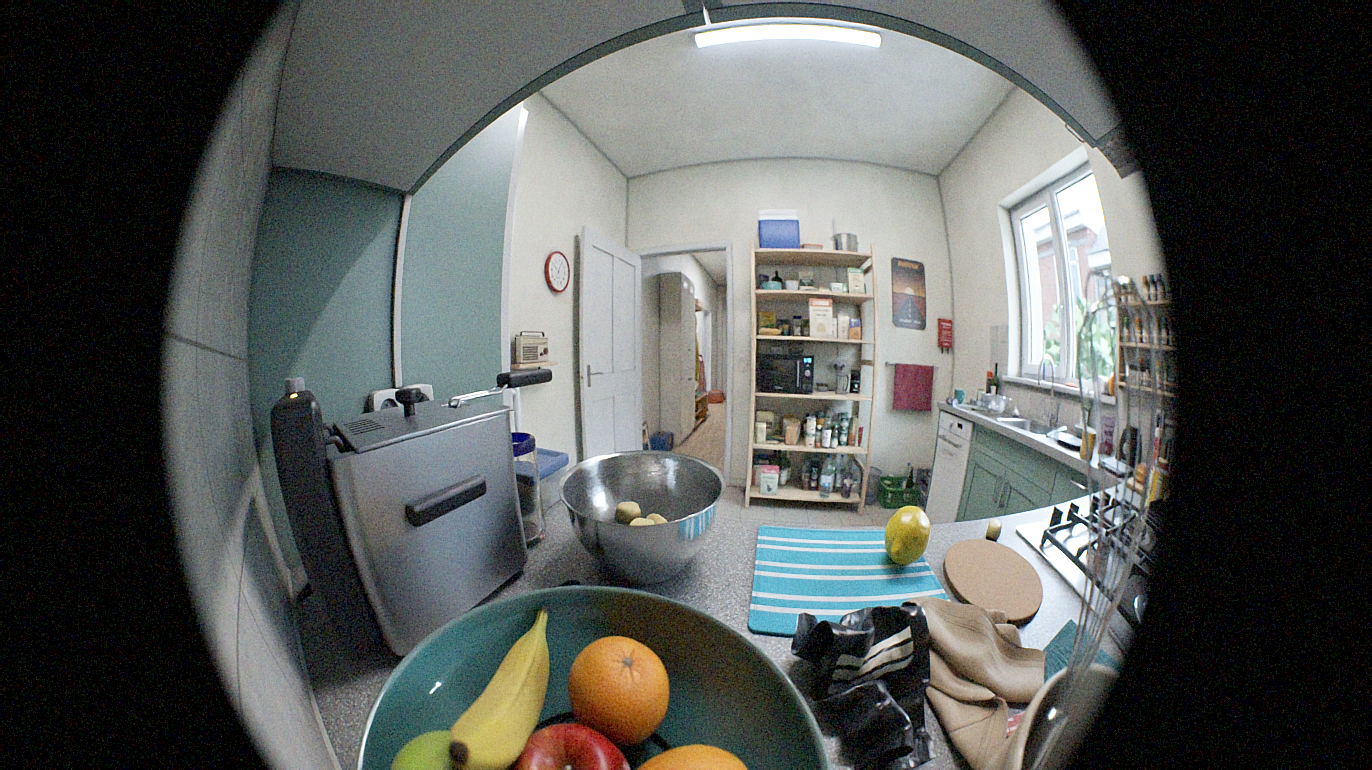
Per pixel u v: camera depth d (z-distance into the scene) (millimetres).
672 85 1615
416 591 188
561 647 208
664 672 165
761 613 292
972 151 1129
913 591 257
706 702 169
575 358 2342
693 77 1529
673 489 496
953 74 689
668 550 306
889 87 1130
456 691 132
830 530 437
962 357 1848
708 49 1267
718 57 1327
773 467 2397
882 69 1013
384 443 176
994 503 894
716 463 3563
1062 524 154
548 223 1889
